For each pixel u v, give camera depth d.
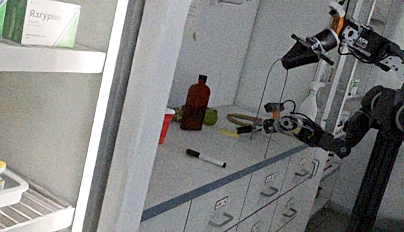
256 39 2.400
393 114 1.494
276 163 1.761
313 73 2.264
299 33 2.287
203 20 1.968
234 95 2.477
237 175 1.400
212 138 1.698
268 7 2.358
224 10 2.097
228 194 1.427
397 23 3.566
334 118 3.008
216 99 2.302
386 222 3.705
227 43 2.222
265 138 1.899
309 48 1.217
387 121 1.509
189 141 1.586
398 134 1.500
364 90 3.701
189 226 1.250
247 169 1.460
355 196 3.813
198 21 1.934
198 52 2.014
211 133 1.766
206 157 1.413
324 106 2.592
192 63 1.999
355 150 3.791
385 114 1.532
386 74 3.624
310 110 2.182
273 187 1.787
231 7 2.145
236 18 2.218
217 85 2.268
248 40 2.415
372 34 1.228
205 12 1.961
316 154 2.752
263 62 2.389
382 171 1.575
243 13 2.269
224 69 2.275
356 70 3.715
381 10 3.597
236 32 2.268
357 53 1.308
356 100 3.729
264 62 2.386
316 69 2.258
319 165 2.920
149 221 1.052
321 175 3.071
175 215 1.156
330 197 3.881
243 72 2.447
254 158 1.575
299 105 2.308
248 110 2.422
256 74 2.412
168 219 1.130
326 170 3.545
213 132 1.788
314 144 1.707
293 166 1.989
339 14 1.188
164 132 1.464
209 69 2.147
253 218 1.725
